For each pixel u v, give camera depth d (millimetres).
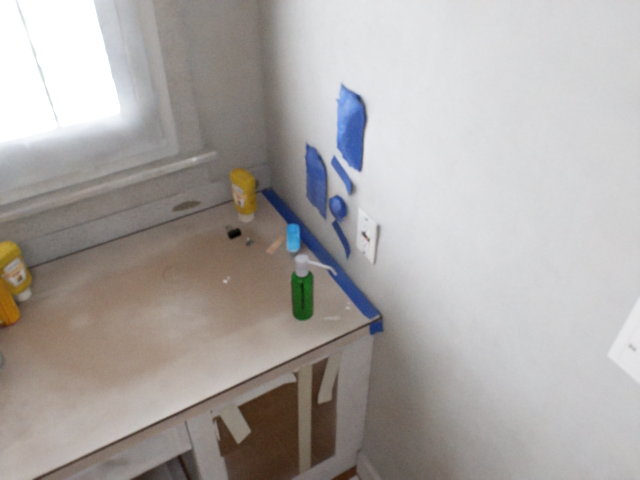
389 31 956
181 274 1433
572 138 709
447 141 922
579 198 731
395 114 1023
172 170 1456
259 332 1301
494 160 842
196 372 1220
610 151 669
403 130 1018
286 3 1238
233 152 1582
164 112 1389
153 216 1549
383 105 1046
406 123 1003
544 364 900
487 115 824
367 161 1165
